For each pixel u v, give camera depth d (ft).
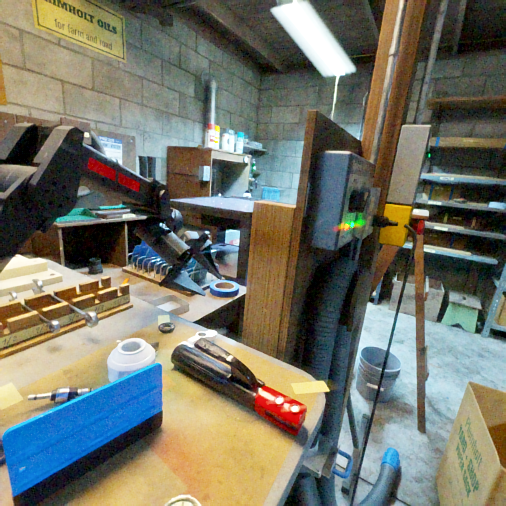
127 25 6.960
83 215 6.466
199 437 1.206
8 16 5.142
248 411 1.361
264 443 1.207
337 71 8.696
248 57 11.485
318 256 2.078
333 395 2.595
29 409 1.261
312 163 1.593
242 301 3.745
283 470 1.105
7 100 5.369
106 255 7.351
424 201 8.947
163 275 3.792
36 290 2.099
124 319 2.056
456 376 6.595
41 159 1.081
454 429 3.889
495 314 8.661
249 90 11.652
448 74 9.004
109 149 7.157
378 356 6.066
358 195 1.683
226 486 1.028
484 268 9.465
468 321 8.742
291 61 11.715
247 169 9.728
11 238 1.029
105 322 1.995
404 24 2.141
